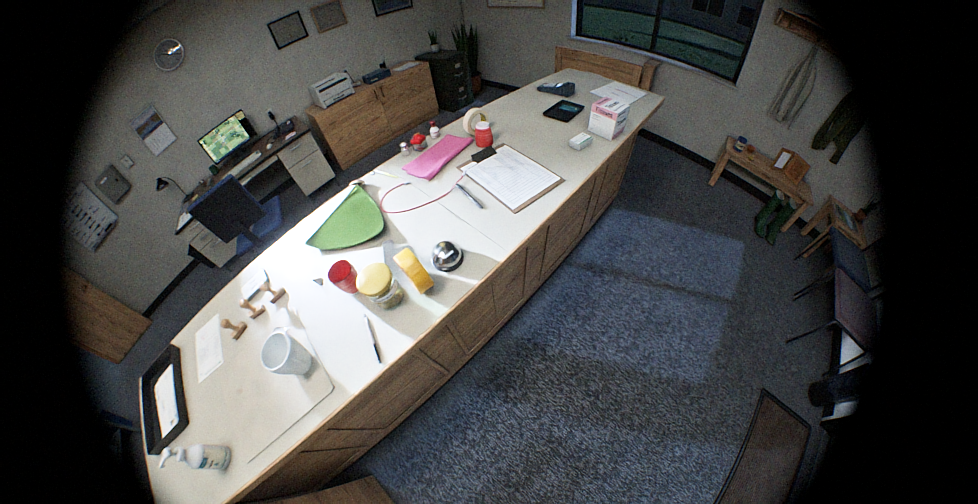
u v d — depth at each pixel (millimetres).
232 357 567
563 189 789
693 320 1325
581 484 943
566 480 969
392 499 985
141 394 435
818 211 1279
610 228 1837
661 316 1387
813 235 1402
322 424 461
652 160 2260
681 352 1232
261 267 764
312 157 2194
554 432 1127
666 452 937
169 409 448
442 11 2804
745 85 1355
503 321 1379
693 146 2112
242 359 559
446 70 2791
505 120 1094
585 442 1068
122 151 1145
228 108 1825
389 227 785
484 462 1081
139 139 1247
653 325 1366
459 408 1266
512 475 1025
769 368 1002
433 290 636
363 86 2477
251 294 678
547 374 1316
